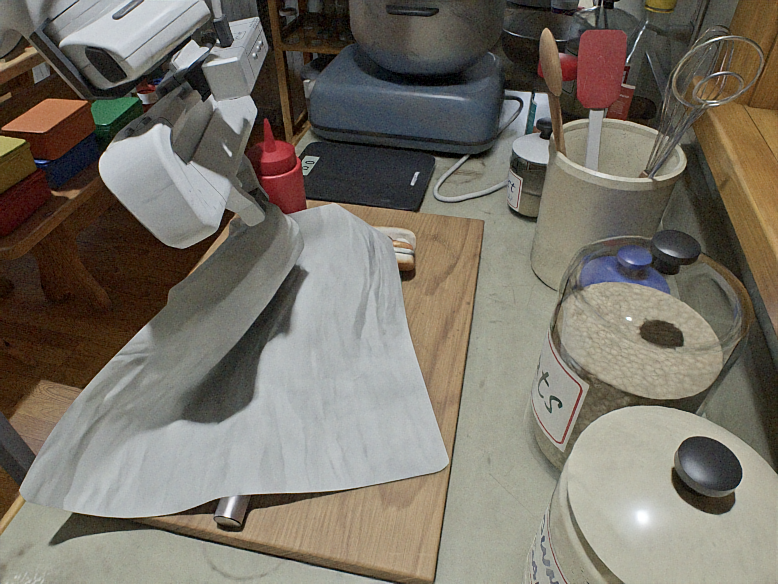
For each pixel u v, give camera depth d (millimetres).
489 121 880
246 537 428
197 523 436
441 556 436
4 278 2029
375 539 427
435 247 707
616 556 274
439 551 439
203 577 423
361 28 850
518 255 727
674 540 270
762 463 312
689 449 278
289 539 427
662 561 267
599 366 400
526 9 1568
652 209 575
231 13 2782
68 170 1760
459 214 798
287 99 2570
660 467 296
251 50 366
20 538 443
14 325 1903
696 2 801
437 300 632
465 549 440
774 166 487
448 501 471
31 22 318
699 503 279
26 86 2941
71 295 2021
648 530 276
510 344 608
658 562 267
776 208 436
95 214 1969
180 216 344
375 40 839
